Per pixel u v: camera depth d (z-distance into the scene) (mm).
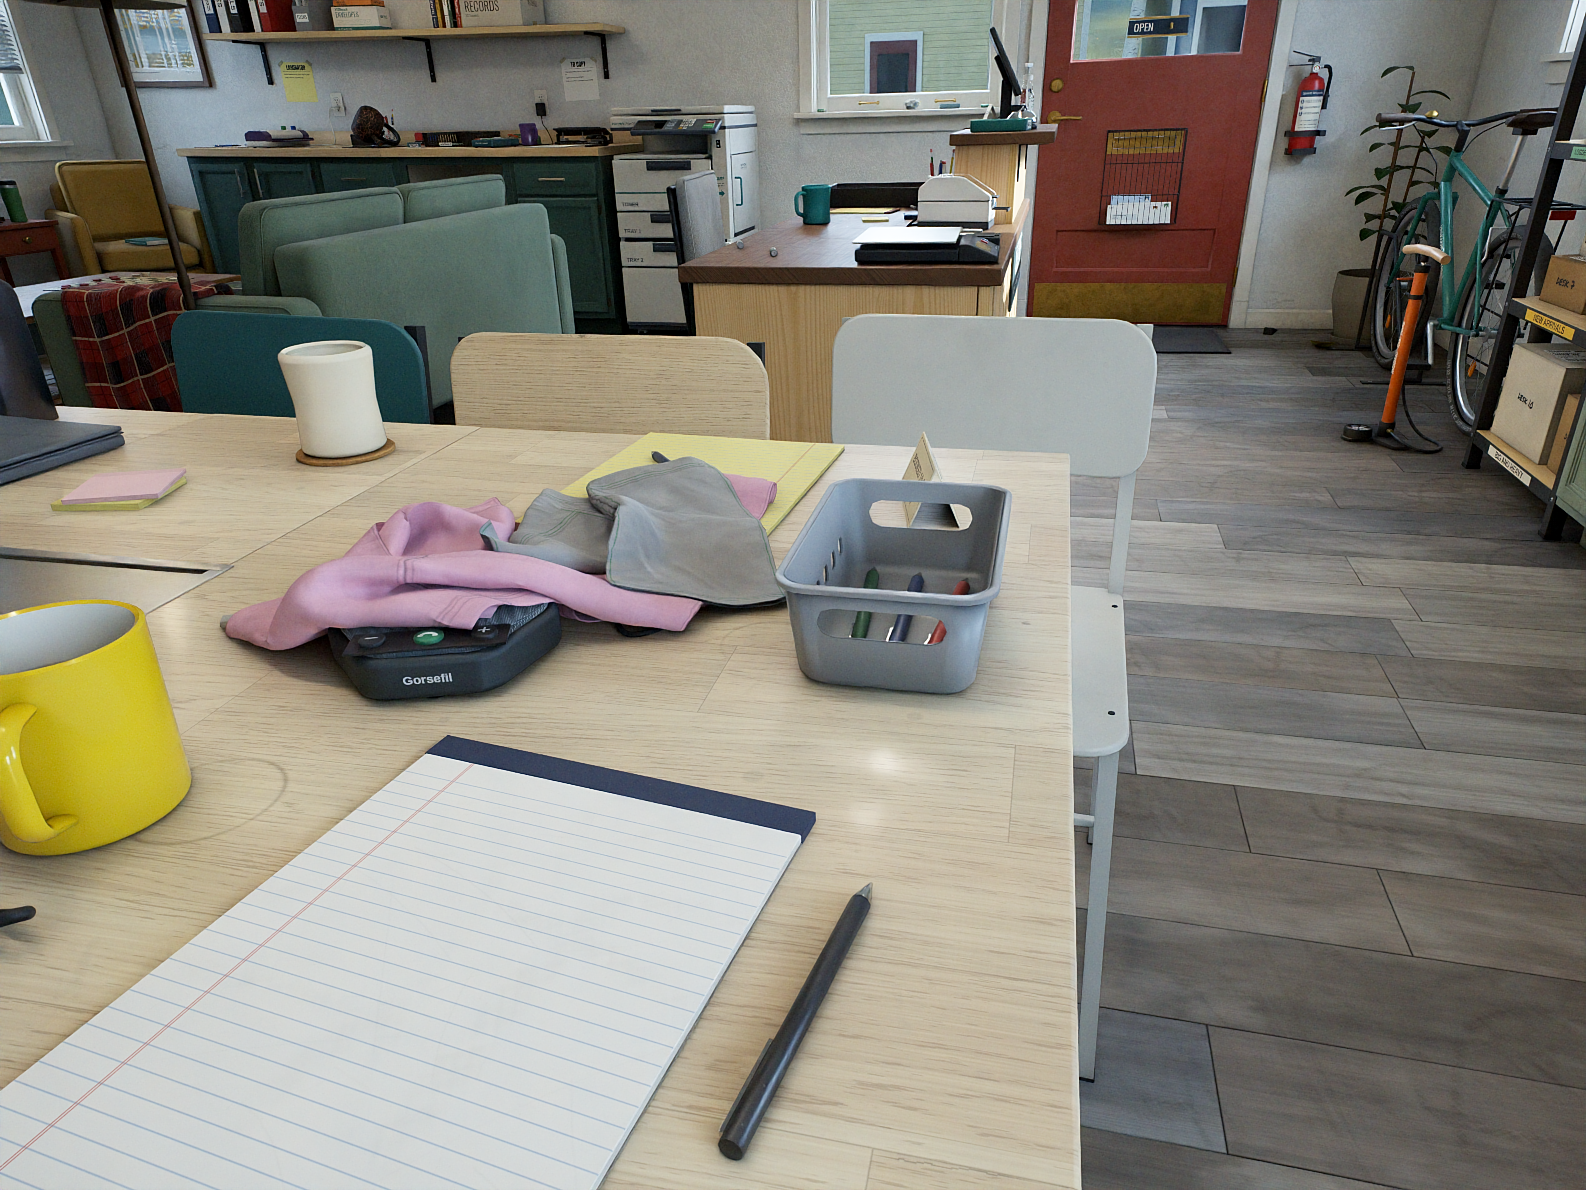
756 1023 403
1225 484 3176
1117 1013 1350
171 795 531
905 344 1402
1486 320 4343
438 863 485
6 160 5669
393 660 615
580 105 5581
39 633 533
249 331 1503
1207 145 5016
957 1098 371
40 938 457
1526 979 1397
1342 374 4366
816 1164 349
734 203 5055
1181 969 1416
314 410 1045
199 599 772
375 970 426
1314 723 1960
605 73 5477
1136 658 2201
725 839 495
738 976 424
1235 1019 1340
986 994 413
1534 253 2985
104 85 6141
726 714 608
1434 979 1397
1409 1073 1266
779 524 885
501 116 5698
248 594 778
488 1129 358
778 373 2366
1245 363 4597
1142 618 2370
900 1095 372
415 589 676
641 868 477
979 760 559
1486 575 2538
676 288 5190
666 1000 407
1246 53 4838
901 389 1420
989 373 1383
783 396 2386
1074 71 5013
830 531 732
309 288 2978
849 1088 375
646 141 5579
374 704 628
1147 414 1344
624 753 573
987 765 555
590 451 1089
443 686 623
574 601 681
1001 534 664
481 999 410
